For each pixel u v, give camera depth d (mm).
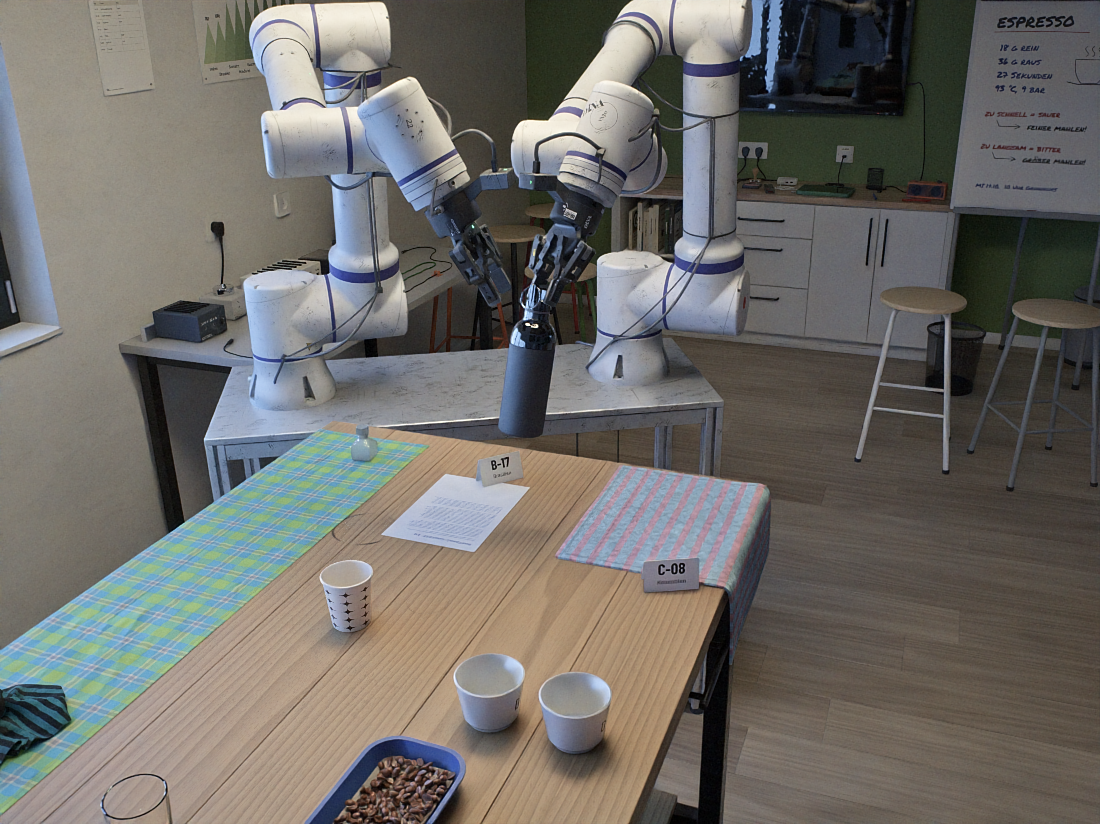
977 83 4574
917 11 4907
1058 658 2866
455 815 1098
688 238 2266
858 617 3071
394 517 1720
